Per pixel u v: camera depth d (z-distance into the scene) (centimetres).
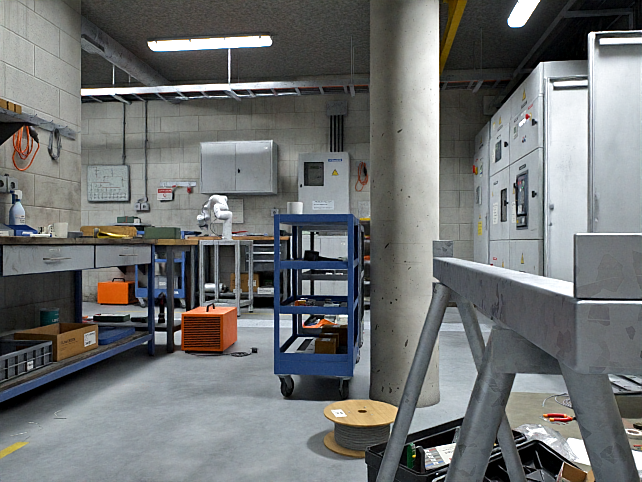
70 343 271.2
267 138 646.5
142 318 379.9
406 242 241.3
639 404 245.5
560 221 288.4
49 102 332.4
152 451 191.1
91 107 675.3
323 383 283.4
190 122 658.8
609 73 227.9
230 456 186.6
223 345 358.1
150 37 520.1
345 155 605.7
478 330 80.4
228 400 252.9
